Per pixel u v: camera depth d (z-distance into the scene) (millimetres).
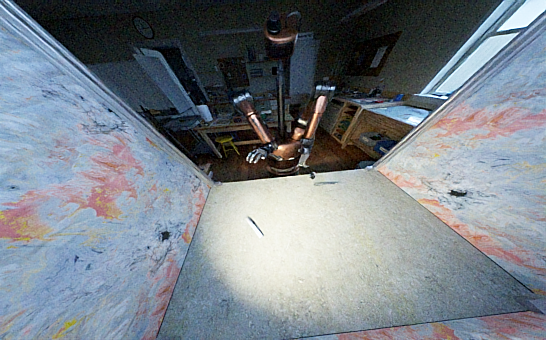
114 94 349
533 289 387
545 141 332
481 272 433
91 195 294
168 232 475
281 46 497
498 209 422
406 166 681
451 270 443
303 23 2277
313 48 2398
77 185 276
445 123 507
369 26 2073
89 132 310
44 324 212
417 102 1621
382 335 331
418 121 1246
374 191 734
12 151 212
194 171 685
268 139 574
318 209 668
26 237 211
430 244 508
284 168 1144
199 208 690
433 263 461
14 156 213
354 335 341
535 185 355
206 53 2507
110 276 300
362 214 629
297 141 926
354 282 436
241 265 498
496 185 417
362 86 2419
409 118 1324
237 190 819
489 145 416
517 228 394
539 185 350
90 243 279
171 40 2308
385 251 501
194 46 2408
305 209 674
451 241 511
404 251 496
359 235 554
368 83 2278
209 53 2511
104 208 312
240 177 1914
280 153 949
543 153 337
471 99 435
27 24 229
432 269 448
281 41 480
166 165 523
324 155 2219
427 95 1517
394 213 621
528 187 365
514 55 344
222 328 378
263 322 381
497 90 385
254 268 488
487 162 426
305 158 728
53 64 272
